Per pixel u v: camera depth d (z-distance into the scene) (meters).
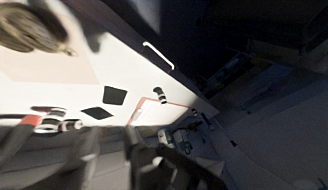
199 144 1.000
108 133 0.354
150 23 0.725
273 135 0.947
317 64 0.696
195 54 1.141
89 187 0.265
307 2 0.287
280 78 0.779
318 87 0.785
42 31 0.090
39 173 0.253
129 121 0.334
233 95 0.961
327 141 0.706
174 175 0.062
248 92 0.866
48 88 0.147
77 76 0.148
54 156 0.286
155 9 0.668
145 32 0.762
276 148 0.905
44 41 0.097
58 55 0.118
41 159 0.264
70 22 0.099
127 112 0.288
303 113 0.840
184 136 0.719
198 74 1.407
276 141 0.919
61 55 0.119
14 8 0.074
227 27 0.801
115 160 0.409
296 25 0.332
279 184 0.824
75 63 0.132
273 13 0.368
